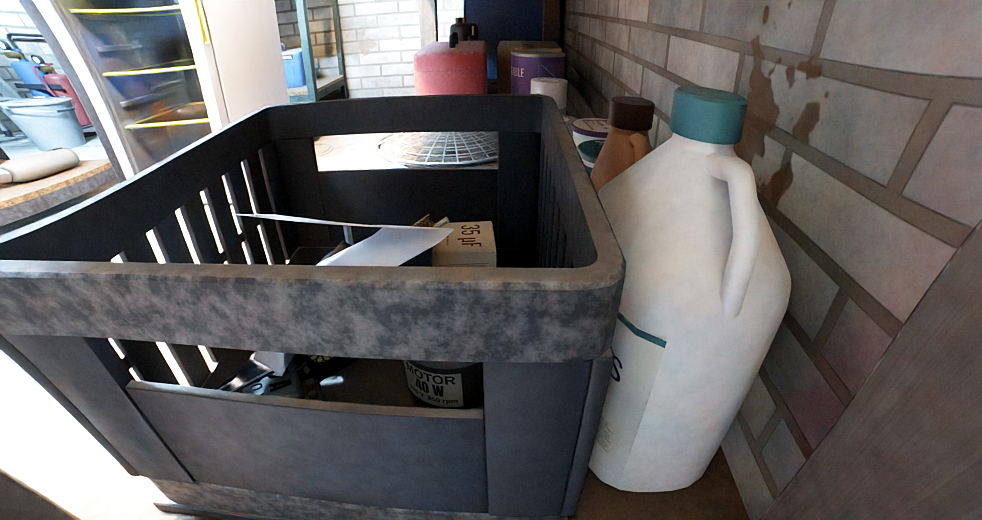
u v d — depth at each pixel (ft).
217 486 0.898
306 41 6.498
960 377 0.415
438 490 0.833
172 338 0.614
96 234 0.800
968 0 0.719
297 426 0.736
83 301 0.580
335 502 0.893
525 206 1.732
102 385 0.704
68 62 3.650
